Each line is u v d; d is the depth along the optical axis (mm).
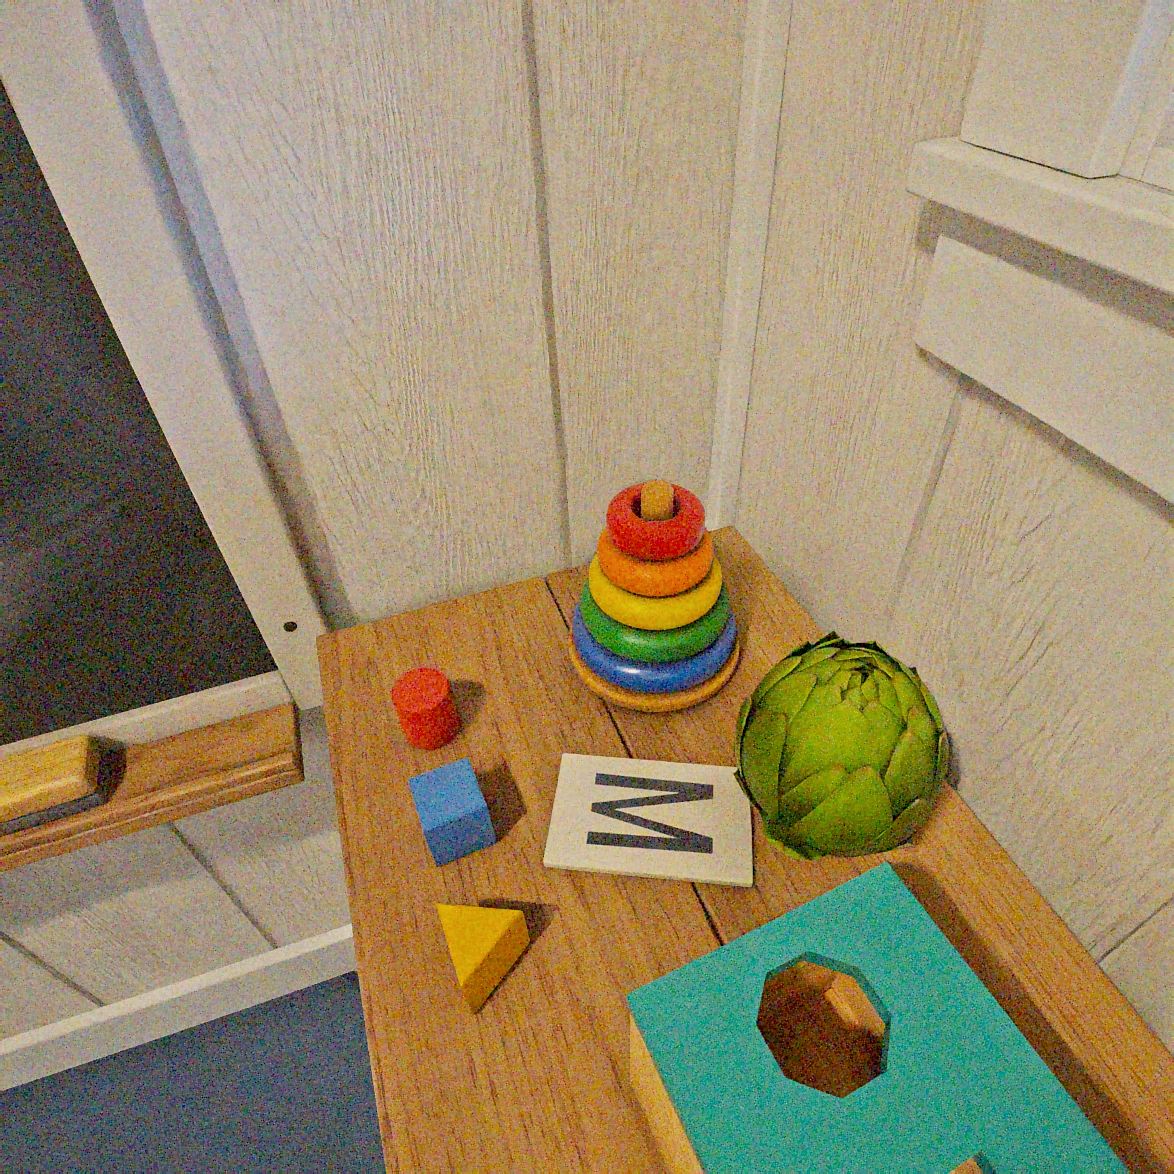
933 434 387
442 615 531
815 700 305
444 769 387
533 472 561
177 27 328
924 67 327
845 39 367
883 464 434
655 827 395
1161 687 298
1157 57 232
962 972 242
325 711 470
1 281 355
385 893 379
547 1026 330
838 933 254
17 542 440
